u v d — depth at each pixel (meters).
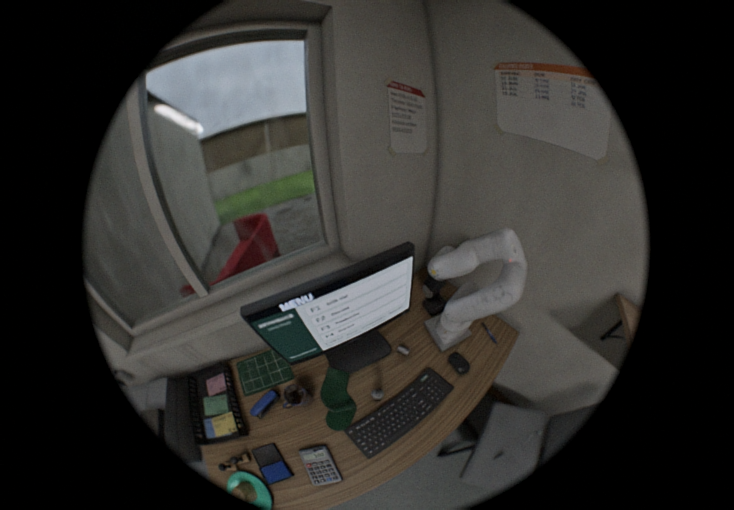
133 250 0.536
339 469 0.191
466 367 0.455
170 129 1.045
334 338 0.485
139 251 0.621
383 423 0.336
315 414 0.371
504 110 0.332
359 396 0.444
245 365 0.495
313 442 0.273
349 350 0.603
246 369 0.479
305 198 4.907
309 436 0.291
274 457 0.188
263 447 0.210
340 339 0.502
